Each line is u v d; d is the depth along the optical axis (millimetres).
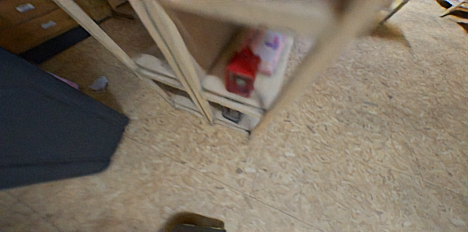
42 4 1029
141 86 1058
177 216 642
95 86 1014
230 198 687
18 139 398
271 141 856
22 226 604
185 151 804
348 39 141
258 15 160
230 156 798
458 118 1002
